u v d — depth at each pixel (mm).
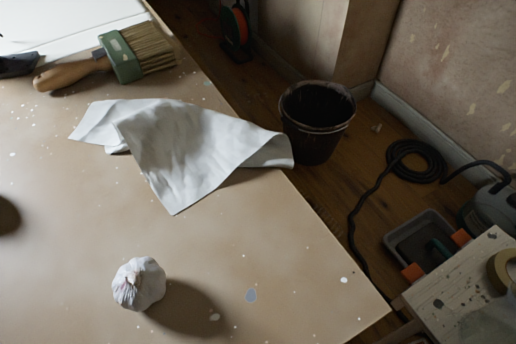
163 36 550
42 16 720
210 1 2227
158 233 352
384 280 1037
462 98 1171
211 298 306
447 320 496
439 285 534
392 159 1340
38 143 449
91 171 412
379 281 1036
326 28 1298
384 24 1303
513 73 995
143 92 512
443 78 1212
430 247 1051
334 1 1189
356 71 1446
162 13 2294
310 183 1294
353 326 285
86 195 388
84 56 590
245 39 1768
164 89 515
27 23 700
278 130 1493
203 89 511
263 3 1651
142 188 392
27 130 468
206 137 440
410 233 1134
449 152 1307
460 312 504
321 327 286
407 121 1456
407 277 573
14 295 312
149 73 544
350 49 1317
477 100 1119
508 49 984
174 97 501
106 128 459
